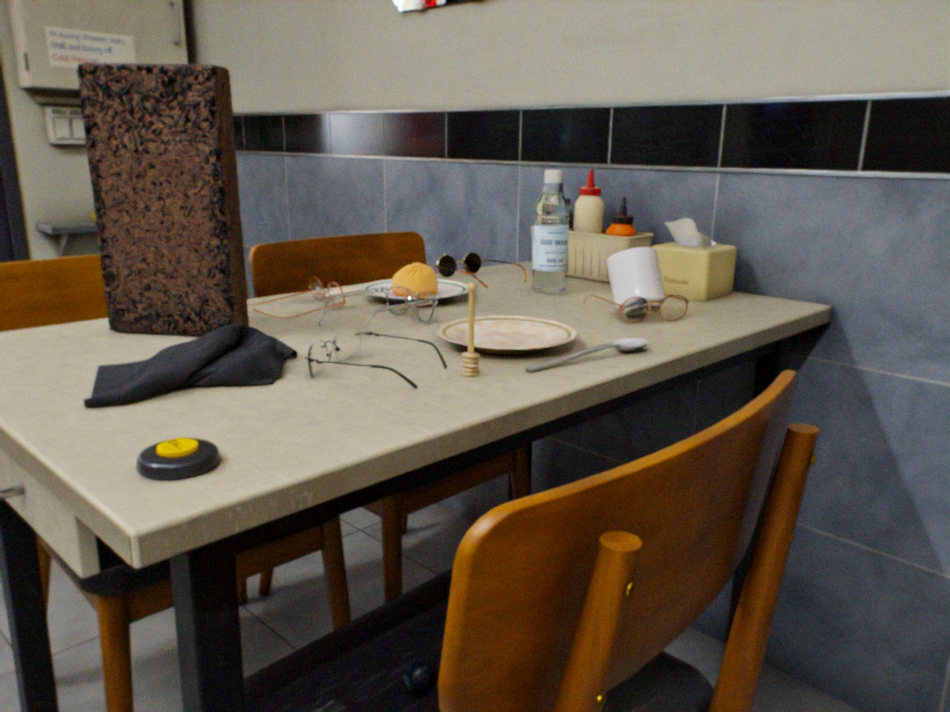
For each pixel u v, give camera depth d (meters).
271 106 2.517
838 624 1.467
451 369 0.948
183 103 1.001
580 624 0.490
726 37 1.429
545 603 0.496
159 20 2.653
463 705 0.488
